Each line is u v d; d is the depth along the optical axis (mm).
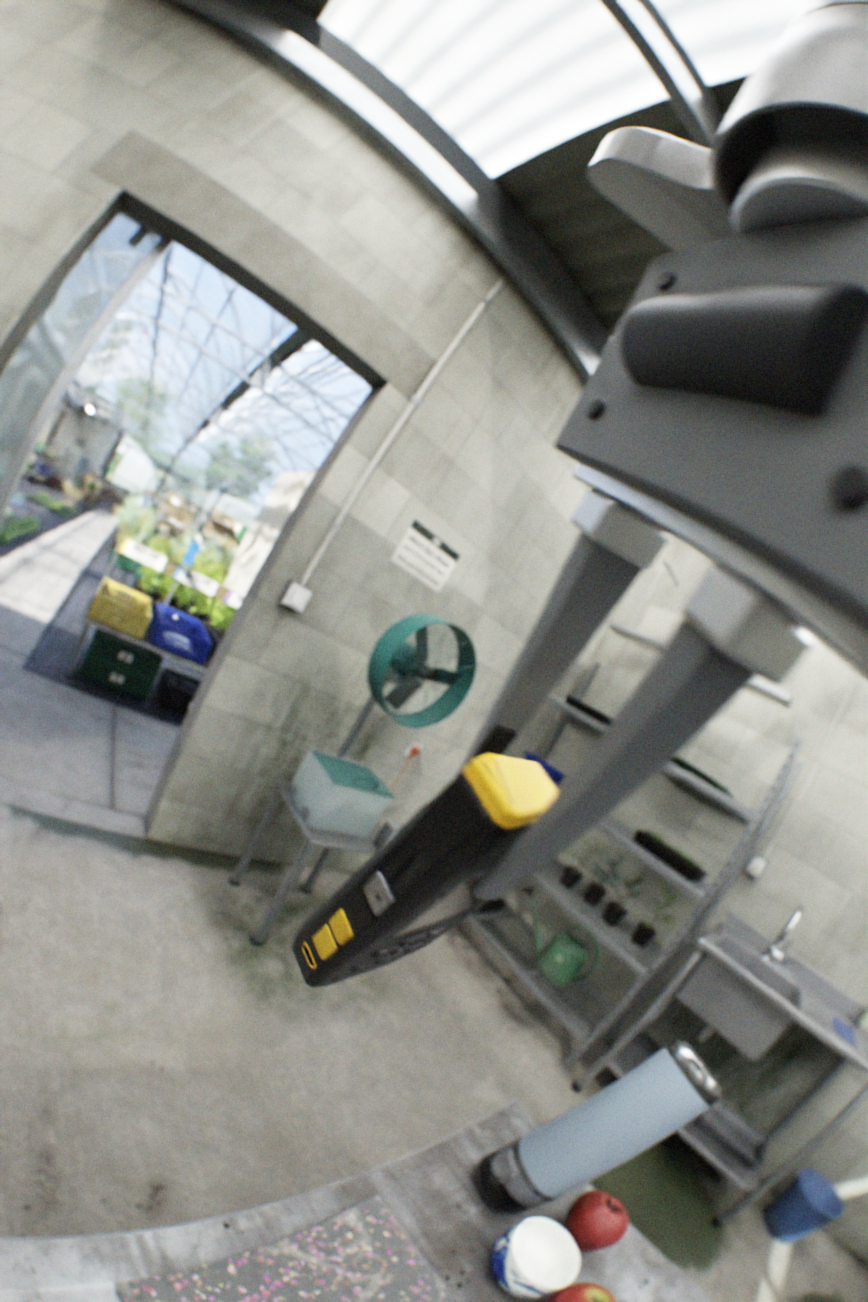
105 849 1504
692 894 1595
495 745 145
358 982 1644
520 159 1124
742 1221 837
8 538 3944
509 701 137
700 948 1432
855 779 1591
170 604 5385
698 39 355
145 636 2797
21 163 543
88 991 944
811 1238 684
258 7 484
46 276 802
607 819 2255
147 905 1396
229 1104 880
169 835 1777
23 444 1094
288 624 1742
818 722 1803
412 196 1232
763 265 57
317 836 1537
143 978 1110
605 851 2400
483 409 1811
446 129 1062
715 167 55
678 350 69
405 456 1721
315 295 1272
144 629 2648
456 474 1875
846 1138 928
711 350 61
